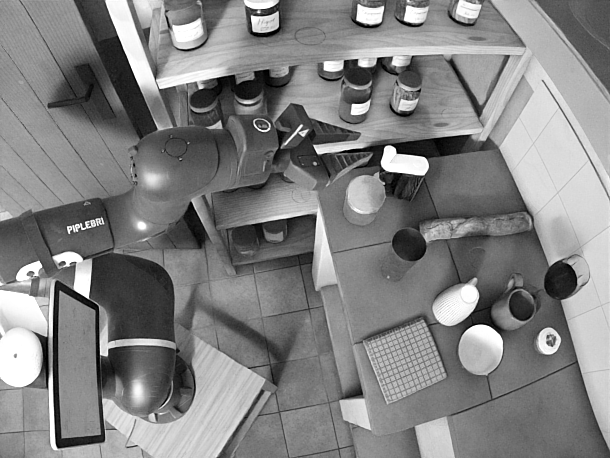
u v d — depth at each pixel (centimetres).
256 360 158.3
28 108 87.4
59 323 50.9
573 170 75.9
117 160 113.0
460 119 106.2
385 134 103.2
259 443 143.3
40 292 61.9
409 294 88.7
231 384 97.6
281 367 157.1
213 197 133.9
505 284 89.2
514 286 79.0
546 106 80.7
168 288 74.8
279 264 176.5
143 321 67.3
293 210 131.7
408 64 109.2
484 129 105.8
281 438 144.3
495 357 78.3
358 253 93.1
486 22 79.5
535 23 41.4
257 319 165.9
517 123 94.8
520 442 72.1
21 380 40.4
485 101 109.4
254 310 167.5
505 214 94.5
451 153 140.1
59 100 86.6
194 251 179.1
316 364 157.6
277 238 160.3
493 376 79.6
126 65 103.8
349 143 101.9
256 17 69.3
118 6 52.8
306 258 177.7
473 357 81.3
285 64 73.2
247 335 162.9
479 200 99.3
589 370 75.0
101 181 123.3
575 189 76.3
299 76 112.5
